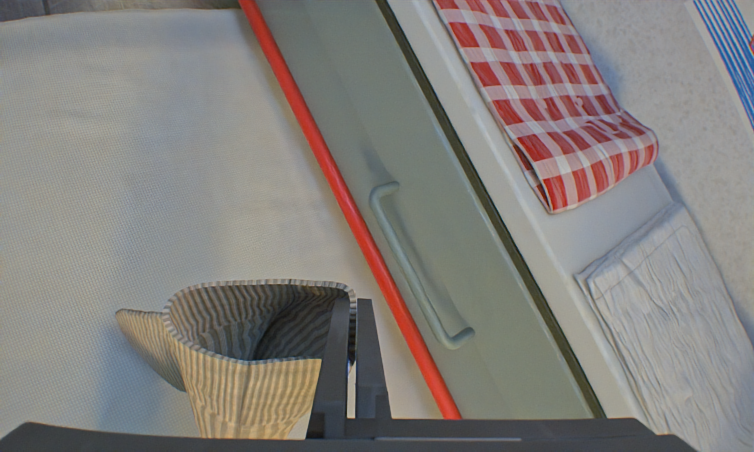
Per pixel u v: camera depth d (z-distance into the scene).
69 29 0.430
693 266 0.497
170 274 0.404
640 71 0.594
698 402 0.407
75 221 0.377
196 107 0.477
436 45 0.402
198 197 0.443
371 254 0.482
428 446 0.070
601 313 0.377
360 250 0.524
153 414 0.358
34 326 0.334
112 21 0.459
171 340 0.151
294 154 0.523
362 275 0.513
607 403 0.377
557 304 0.385
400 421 0.086
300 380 0.152
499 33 0.452
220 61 0.515
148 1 0.493
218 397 0.152
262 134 0.510
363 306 0.147
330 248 0.503
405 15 0.414
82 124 0.408
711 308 0.491
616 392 0.370
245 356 0.207
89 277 0.368
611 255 0.415
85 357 0.347
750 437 0.439
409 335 0.472
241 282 0.163
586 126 0.472
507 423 0.086
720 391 0.439
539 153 0.398
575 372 0.470
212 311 0.171
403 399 0.485
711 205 0.575
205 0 0.537
